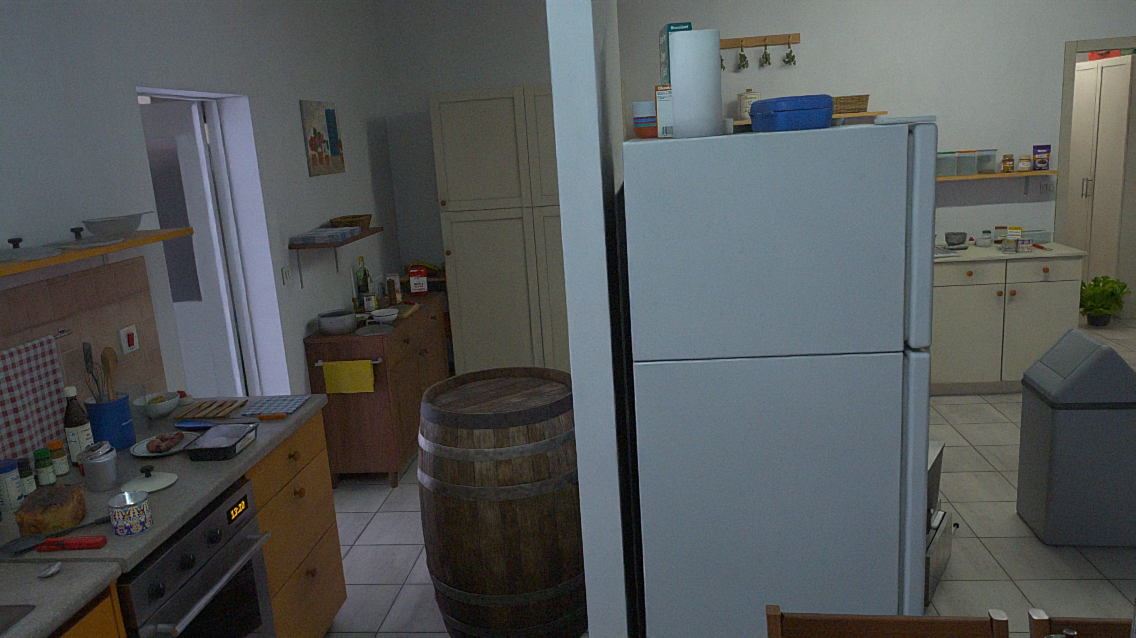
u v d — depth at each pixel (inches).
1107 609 117.52
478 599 111.60
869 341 73.67
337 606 122.79
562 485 110.42
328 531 120.72
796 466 76.91
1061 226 216.49
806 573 79.16
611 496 80.95
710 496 78.43
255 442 101.29
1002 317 202.01
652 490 78.90
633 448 87.87
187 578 83.49
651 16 215.86
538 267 210.26
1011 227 206.63
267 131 158.14
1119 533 132.18
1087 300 265.25
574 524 112.55
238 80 147.83
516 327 214.67
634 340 75.84
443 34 222.23
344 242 166.12
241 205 155.73
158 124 152.01
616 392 83.06
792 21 212.64
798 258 72.70
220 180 155.07
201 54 135.95
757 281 73.51
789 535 78.48
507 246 210.20
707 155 71.56
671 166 72.08
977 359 204.86
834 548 78.31
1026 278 199.42
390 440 173.20
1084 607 118.35
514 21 219.63
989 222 218.56
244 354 162.37
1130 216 263.36
